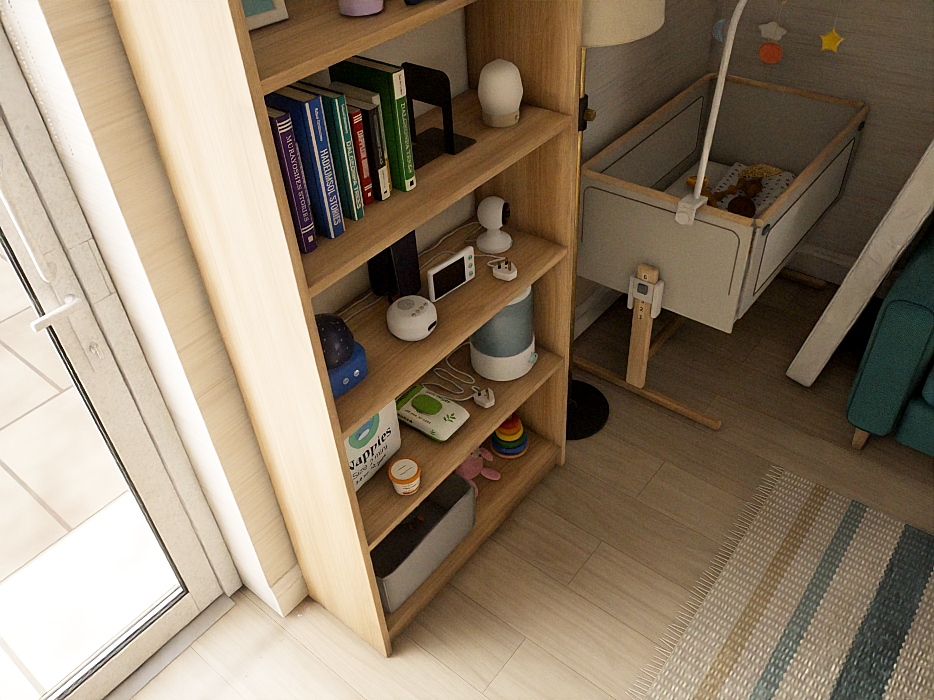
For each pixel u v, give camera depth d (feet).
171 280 4.502
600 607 6.526
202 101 3.512
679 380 8.560
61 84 3.716
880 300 9.410
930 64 7.823
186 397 5.079
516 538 7.105
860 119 7.891
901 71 8.023
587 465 7.714
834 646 6.127
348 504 5.018
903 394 6.797
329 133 4.156
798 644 6.158
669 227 7.092
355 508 5.069
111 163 3.951
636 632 6.336
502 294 5.638
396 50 5.096
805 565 6.693
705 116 9.312
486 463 7.427
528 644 6.313
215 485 5.769
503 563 6.911
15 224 4.048
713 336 9.090
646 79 8.212
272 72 3.339
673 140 8.829
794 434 7.859
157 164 4.153
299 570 6.572
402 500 5.700
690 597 6.546
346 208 4.432
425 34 5.250
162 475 5.725
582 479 7.582
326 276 4.043
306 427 4.778
